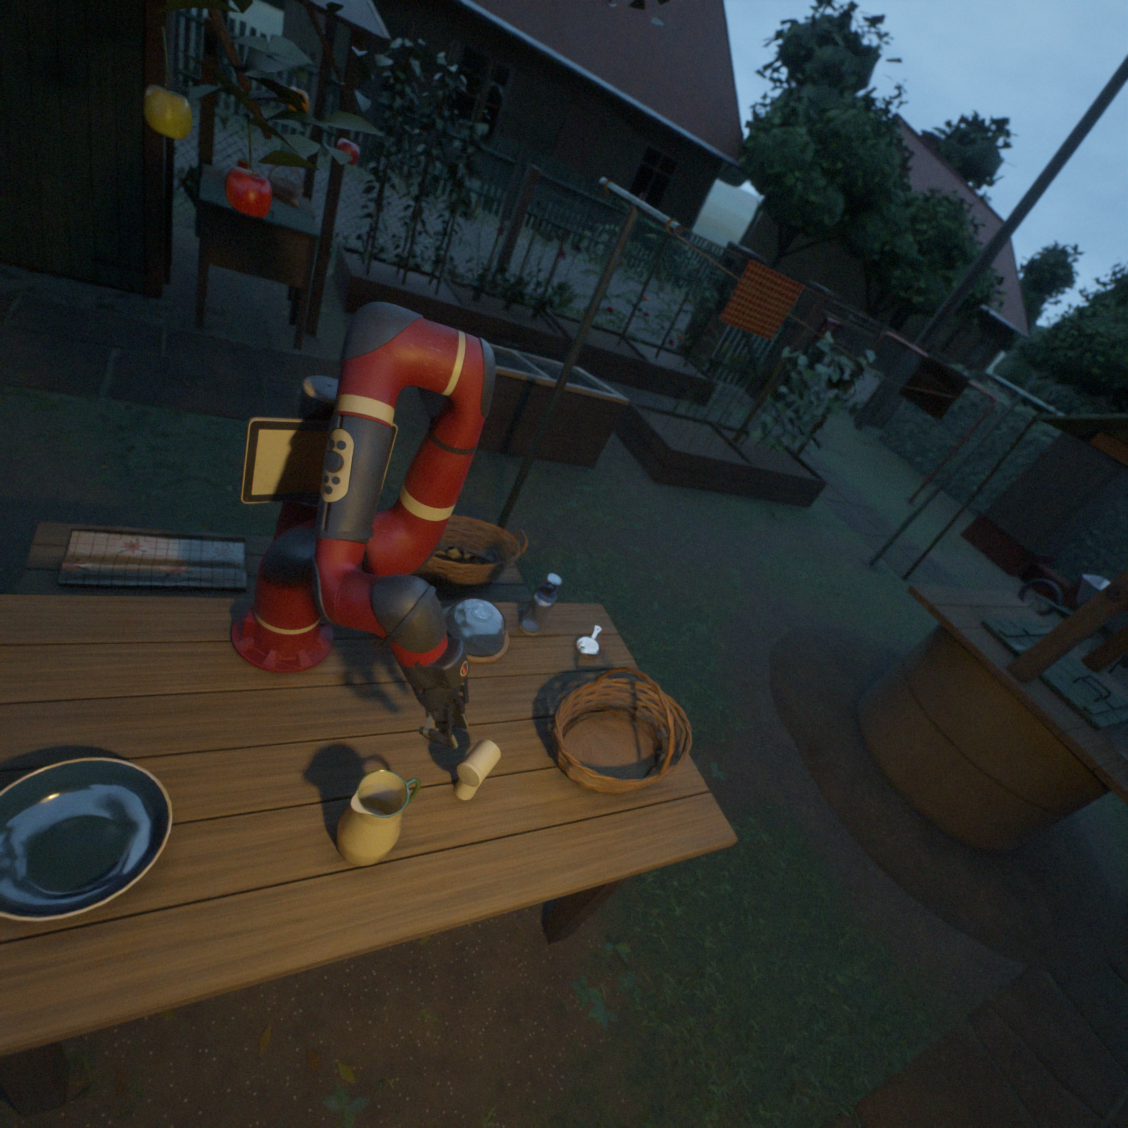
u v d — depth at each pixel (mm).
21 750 964
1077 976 2574
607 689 1500
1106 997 2550
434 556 2155
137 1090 1247
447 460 1058
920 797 2964
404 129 4474
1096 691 2719
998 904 2713
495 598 2207
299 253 3636
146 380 3097
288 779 1105
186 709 1125
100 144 3172
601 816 1322
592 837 1271
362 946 954
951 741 2836
